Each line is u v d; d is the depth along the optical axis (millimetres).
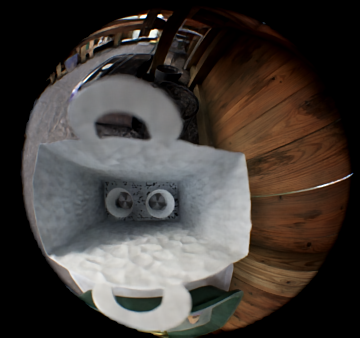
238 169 177
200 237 250
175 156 164
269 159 258
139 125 531
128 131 499
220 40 250
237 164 181
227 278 156
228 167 204
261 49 125
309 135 117
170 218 483
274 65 130
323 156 80
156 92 51
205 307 55
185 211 415
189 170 276
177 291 63
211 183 258
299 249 92
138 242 204
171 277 92
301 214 132
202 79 639
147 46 861
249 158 337
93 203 260
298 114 136
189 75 862
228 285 150
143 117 72
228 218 191
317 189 97
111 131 456
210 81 564
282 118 194
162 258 148
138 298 74
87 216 204
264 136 271
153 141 112
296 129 156
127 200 420
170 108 66
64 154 89
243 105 341
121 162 172
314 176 111
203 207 283
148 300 75
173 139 113
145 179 387
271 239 202
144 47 820
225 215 201
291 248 121
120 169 216
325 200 64
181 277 92
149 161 180
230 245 169
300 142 150
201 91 662
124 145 110
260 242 236
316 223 74
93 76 269
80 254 68
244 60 250
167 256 155
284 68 99
